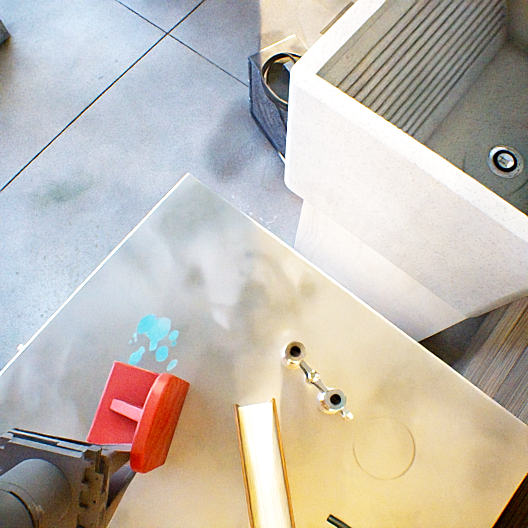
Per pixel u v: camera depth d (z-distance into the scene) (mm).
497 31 1101
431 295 1086
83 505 398
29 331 1500
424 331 1288
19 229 1596
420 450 583
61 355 619
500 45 1138
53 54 1795
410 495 569
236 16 1836
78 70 1772
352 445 586
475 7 1003
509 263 738
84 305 637
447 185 693
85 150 1677
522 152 1066
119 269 650
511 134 1079
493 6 1050
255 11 1842
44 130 1701
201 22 1829
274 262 652
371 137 720
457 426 591
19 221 1604
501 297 836
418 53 922
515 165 1057
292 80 745
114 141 1686
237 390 605
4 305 1524
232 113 1713
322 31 1812
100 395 604
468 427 590
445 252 844
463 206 703
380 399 601
